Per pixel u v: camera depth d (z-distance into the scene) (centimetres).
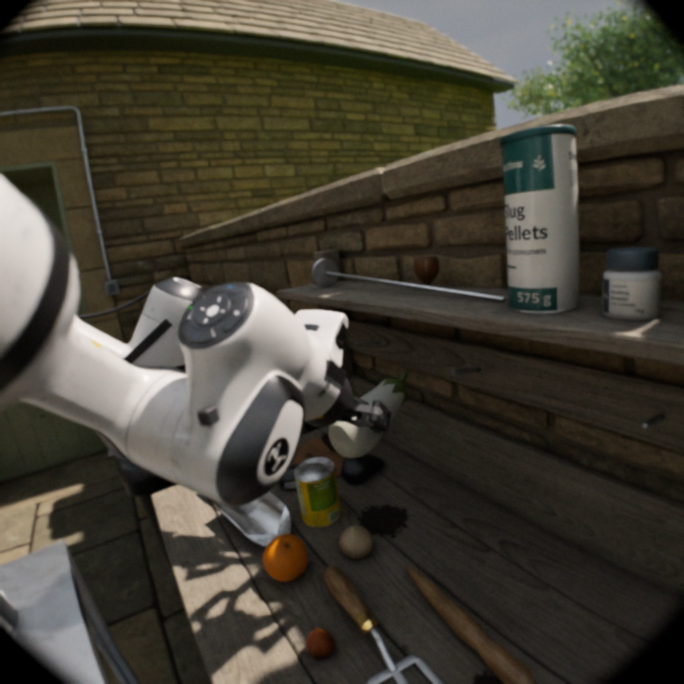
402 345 82.7
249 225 141.5
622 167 42.8
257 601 55.4
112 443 33.4
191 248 240.9
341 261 100.0
